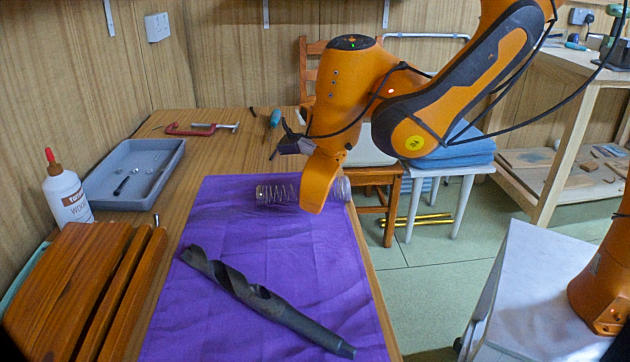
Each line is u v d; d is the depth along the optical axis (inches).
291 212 24.03
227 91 65.41
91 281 15.77
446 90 14.83
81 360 12.31
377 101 17.30
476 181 76.92
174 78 52.91
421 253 57.36
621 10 49.53
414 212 55.98
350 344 14.98
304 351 14.65
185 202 24.99
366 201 71.16
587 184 60.45
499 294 23.26
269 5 59.16
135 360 13.74
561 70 49.88
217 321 15.96
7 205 18.04
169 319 15.89
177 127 37.63
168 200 25.16
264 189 26.60
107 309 14.94
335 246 20.93
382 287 50.82
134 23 38.05
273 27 60.91
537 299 22.53
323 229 22.42
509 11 13.60
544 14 13.99
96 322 14.20
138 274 17.13
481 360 20.85
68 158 25.06
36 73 21.37
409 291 50.00
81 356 12.49
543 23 13.72
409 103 15.32
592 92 44.90
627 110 74.26
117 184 26.65
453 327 43.90
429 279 52.04
